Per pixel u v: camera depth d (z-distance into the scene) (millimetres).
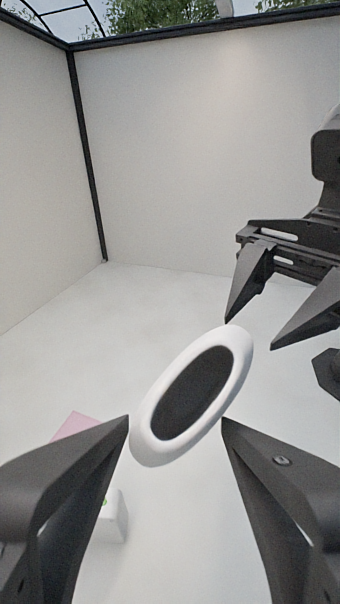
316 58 648
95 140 946
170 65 752
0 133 650
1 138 654
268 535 79
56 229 898
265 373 616
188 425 170
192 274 1103
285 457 77
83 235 1053
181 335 744
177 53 732
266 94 718
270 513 85
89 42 770
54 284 935
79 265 1060
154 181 959
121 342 720
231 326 134
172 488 408
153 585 316
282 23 633
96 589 313
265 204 878
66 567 72
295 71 674
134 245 1148
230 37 678
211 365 211
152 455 101
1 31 608
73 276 1034
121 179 997
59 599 68
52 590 69
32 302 847
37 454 76
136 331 762
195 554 341
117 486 411
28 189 759
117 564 333
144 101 825
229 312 196
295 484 62
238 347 109
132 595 309
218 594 309
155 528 365
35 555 55
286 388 576
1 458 450
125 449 463
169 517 376
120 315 837
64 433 485
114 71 806
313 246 219
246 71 705
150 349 693
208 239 1017
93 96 866
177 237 1057
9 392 574
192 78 753
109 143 935
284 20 620
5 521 54
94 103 877
